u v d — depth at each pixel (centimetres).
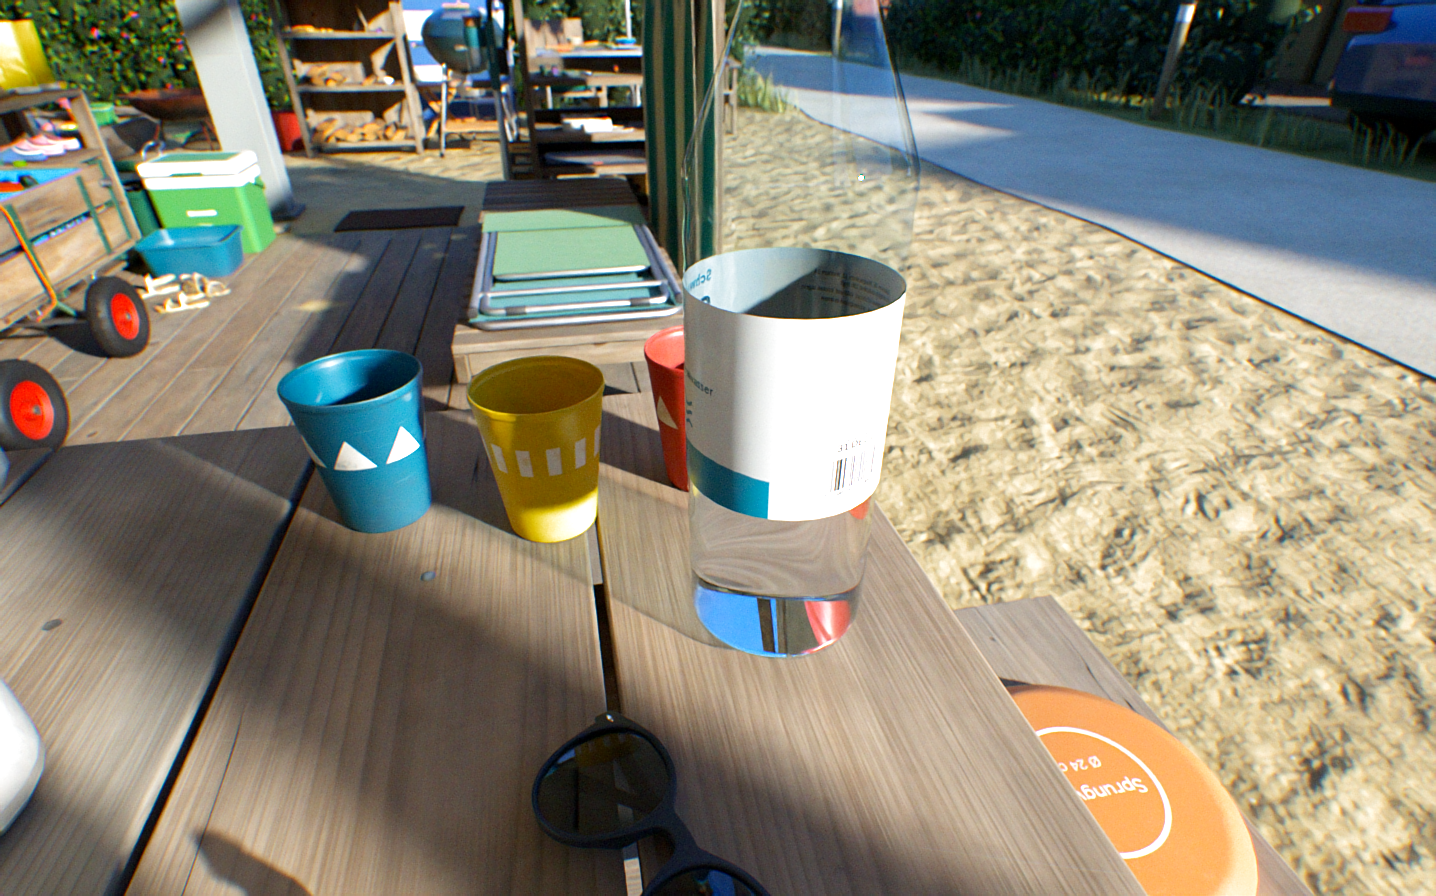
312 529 44.6
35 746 29.9
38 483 48.8
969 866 27.4
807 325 26.3
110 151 529.1
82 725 32.6
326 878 27.0
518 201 293.7
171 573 41.2
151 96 532.8
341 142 546.5
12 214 192.6
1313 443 200.3
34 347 253.7
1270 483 183.9
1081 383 231.2
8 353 249.3
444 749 31.6
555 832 25.9
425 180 483.9
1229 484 183.4
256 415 212.8
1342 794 112.3
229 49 357.0
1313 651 137.0
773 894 26.5
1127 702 70.9
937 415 213.7
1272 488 182.0
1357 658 135.6
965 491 181.3
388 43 548.1
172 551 42.9
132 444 53.0
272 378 233.4
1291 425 208.8
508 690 34.3
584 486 42.2
